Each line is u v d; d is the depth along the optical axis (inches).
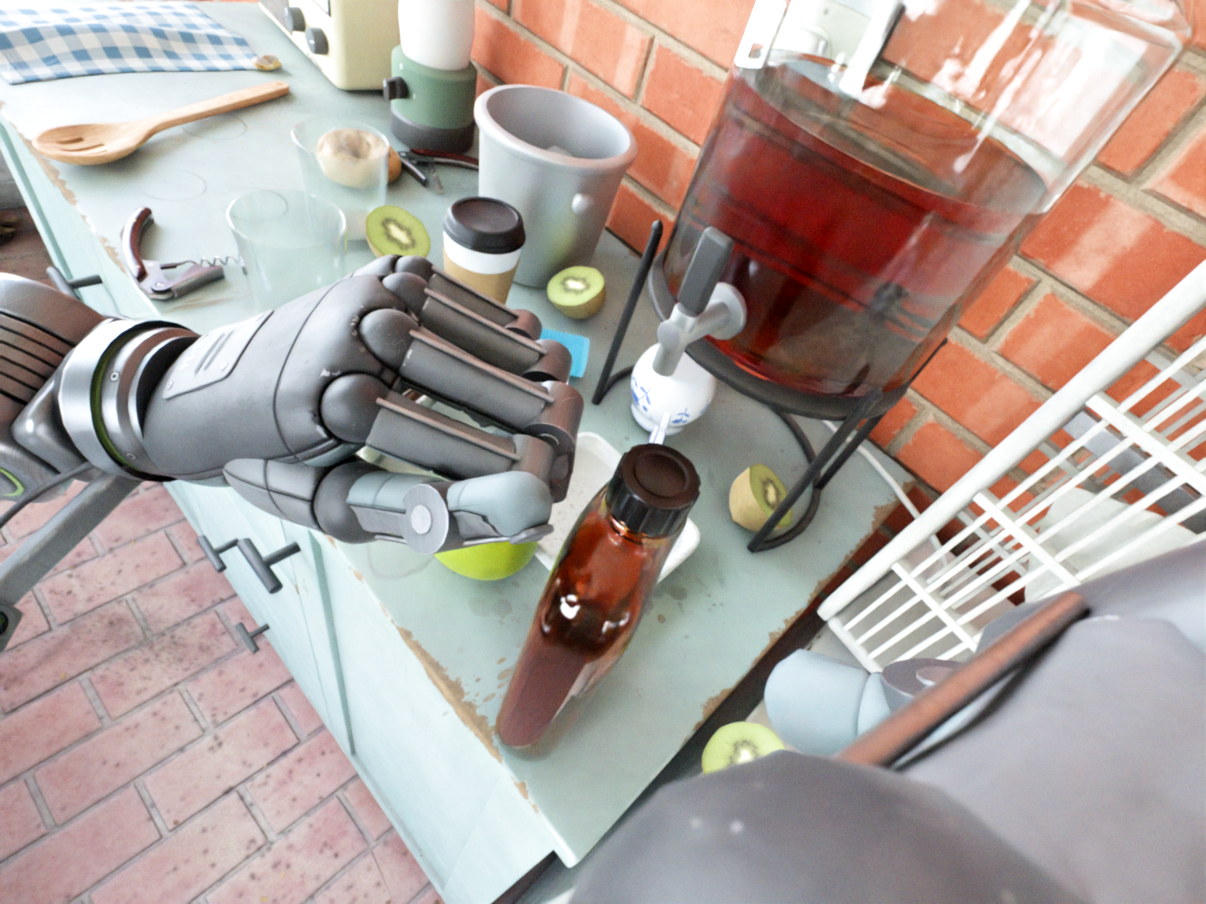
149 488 50.70
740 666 16.63
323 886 37.86
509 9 27.97
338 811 40.35
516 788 13.48
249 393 7.50
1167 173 15.65
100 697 40.83
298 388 7.13
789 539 19.60
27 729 38.77
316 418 7.08
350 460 8.08
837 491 22.00
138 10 30.09
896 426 23.54
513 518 6.23
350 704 31.04
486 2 28.78
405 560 15.99
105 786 38.05
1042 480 20.89
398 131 28.64
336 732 38.03
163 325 10.27
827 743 3.72
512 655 15.17
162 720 40.94
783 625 17.82
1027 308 19.09
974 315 20.08
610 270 27.06
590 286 23.07
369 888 38.31
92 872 35.49
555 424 8.05
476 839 21.58
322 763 41.78
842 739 3.65
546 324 23.55
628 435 20.98
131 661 42.59
